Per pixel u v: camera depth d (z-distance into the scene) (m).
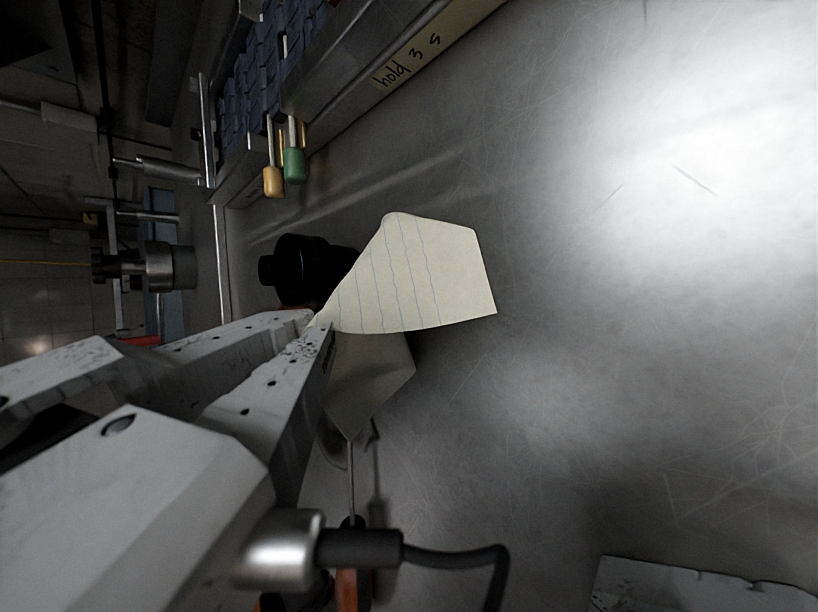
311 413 0.077
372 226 0.176
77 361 0.060
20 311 1.862
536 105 0.104
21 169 0.987
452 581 0.147
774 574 0.071
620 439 0.092
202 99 0.281
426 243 0.128
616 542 0.095
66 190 1.189
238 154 0.230
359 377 0.122
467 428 0.135
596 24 0.090
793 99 0.065
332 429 0.227
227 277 0.422
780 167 0.067
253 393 0.067
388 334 0.141
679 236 0.080
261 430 0.057
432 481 0.153
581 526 0.102
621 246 0.089
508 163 0.113
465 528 0.139
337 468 0.226
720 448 0.076
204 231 0.463
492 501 0.127
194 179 0.429
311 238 0.162
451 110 0.130
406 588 0.174
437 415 0.148
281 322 0.101
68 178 1.079
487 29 0.116
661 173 0.081
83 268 2.068
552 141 0.101
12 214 1.331
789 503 0.069
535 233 0.107
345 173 0.193
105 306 2.145
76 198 1.285
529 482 0.115
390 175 0.162
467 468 0.136
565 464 0.105
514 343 0.116
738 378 0.073
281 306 0.221
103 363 0.060
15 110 0.690
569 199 0.099
